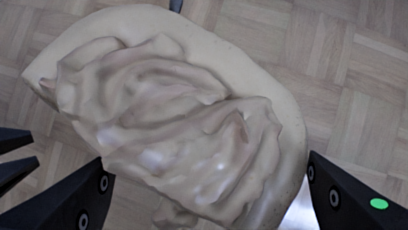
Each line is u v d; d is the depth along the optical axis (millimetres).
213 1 378
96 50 123
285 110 127
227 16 374
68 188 94
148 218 363
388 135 341
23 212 79
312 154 120
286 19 366
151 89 114
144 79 114
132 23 135
